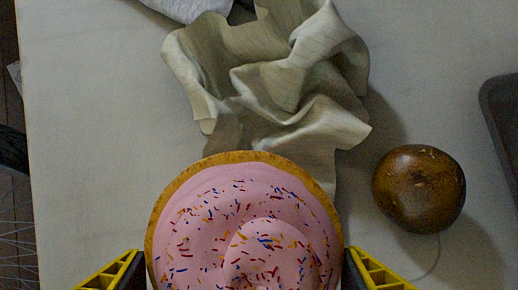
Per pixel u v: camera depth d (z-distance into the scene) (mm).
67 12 380
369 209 339
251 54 337
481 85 345
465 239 333
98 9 381
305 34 309
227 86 362
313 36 306
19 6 381
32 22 377
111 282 132
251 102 326
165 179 343
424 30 380
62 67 366
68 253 327
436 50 375
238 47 331
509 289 324
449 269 328
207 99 290
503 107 358
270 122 352
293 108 336
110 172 343
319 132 314
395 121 358
